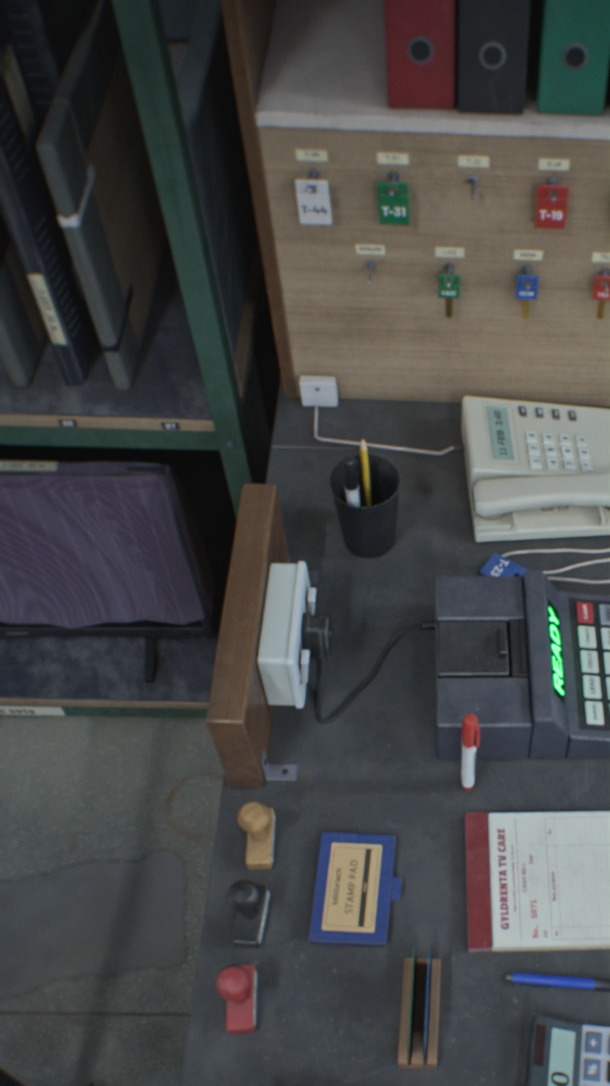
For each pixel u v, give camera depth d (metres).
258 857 1.082
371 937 1.051
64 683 2.120
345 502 1.295
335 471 1.247
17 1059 1.880
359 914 1.062
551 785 1.159
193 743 2.211
